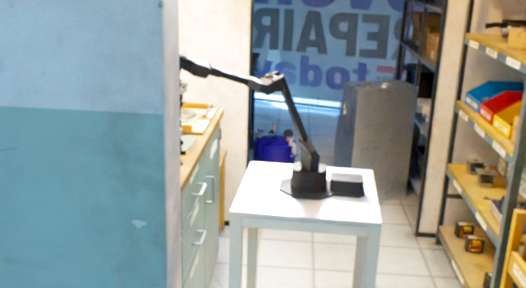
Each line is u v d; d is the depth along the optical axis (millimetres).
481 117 2846
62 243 1279
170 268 1310
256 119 6039
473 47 2908
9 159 1226
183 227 2011
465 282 2839
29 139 1209
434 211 3485
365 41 6239
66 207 1252
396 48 6152
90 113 1184
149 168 1212
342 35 6302
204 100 3365
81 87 1168
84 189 1236
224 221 3581
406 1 4823
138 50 1138
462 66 3141
